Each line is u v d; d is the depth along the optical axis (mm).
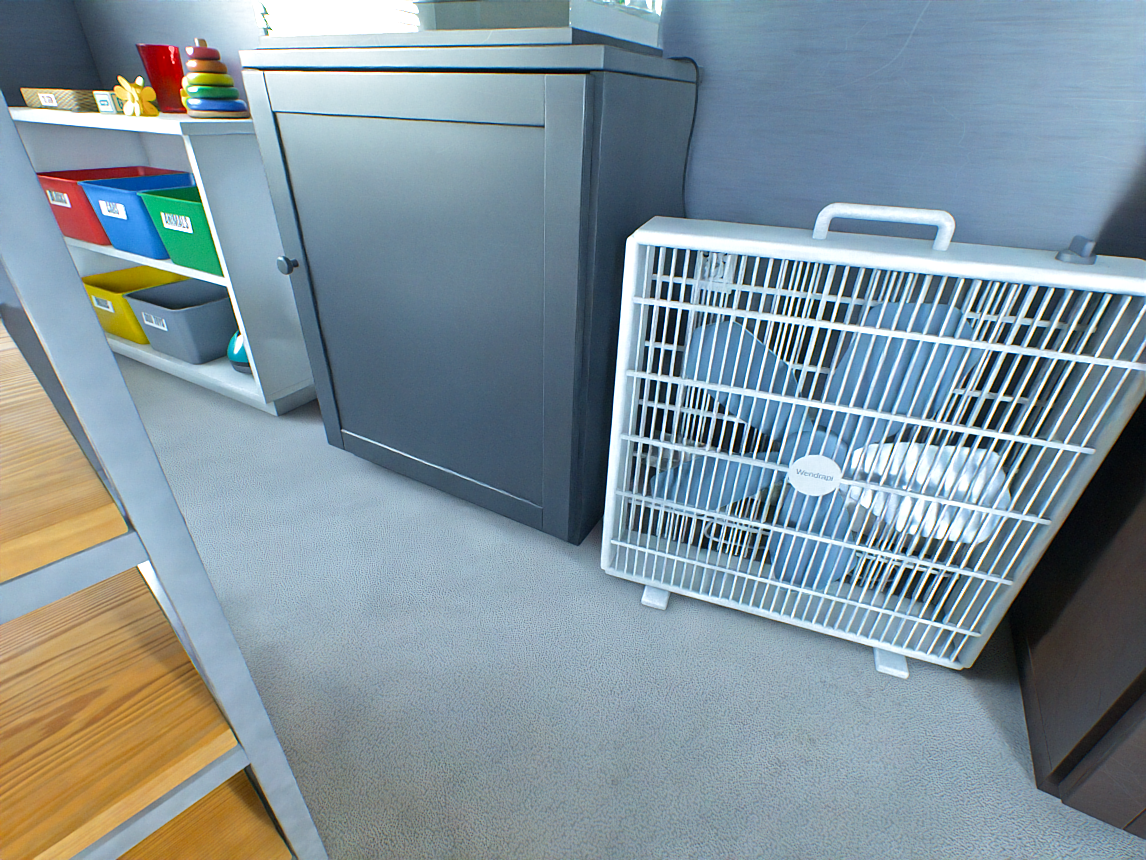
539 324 749
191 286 1547
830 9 736
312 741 670
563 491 862
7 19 1386
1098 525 660
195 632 365
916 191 777
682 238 612
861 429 681
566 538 907
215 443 1230
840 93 770
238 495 1074
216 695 406
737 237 605
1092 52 641
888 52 727
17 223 236
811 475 693
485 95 638
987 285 629
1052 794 640
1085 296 517
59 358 262
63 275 253
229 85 1118
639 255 645
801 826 606
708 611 861
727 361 698
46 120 1190
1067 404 563
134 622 502
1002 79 686
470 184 706
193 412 1346
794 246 580
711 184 904
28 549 281
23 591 286
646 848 584
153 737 413
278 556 936
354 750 662
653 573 863
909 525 705
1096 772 547
